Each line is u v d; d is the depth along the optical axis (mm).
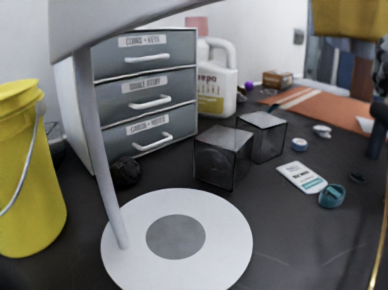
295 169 414
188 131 559
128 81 599
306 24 1410
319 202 326
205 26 595
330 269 216
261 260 243
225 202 317
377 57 322
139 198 324
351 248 238
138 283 199
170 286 199
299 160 451
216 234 264
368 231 258
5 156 174
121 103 501
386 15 418
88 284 203
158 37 394
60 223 266
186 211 301
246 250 239
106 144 484
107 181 197
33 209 215
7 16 345
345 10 507
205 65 607
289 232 280
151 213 297
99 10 79
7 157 177
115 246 242
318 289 195
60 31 92
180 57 512
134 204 312
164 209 305
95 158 183
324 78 2288
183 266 222
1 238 188
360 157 454
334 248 244
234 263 224
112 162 426
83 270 219
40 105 204
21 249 207
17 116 184
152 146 427
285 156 467
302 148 482
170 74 558
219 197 327
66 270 214
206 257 233
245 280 219
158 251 239
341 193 334
